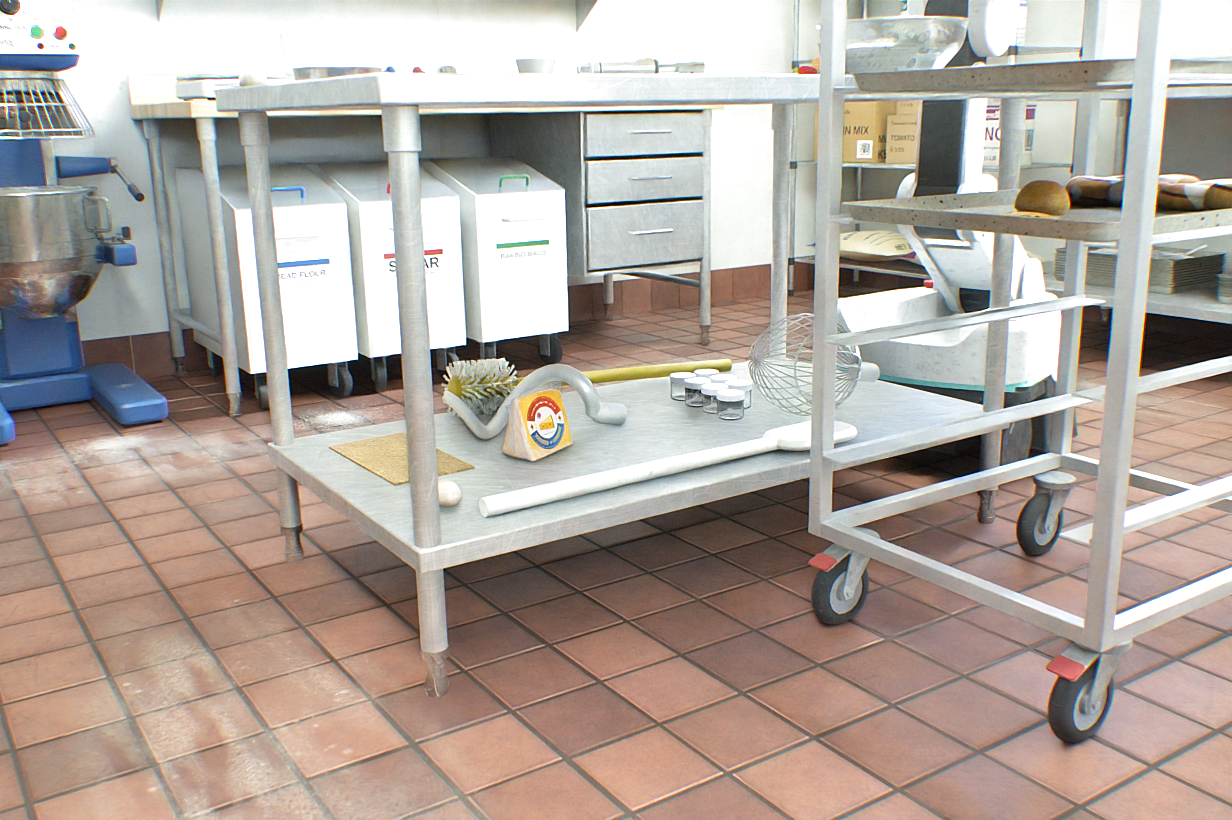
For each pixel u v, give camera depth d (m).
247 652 1.877
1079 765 1.511
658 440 2.181
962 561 2.202
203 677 1.796
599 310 4.899
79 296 3.204
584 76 1.610
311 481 2.018
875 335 1.847
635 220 4.007
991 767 1.510
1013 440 2.602
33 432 3.249
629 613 1.998
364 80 1.481
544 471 2.004
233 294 3.385
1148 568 2.148
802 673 1.771
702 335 4.294
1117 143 4.308
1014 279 2.848
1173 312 3.547
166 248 3.785
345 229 3.432
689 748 1.569
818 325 1.821
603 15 4.632
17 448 3.091
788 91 1.820
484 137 4.448
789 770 1.512
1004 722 1.620
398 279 1.567
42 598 2.107
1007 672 1.763
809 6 5.212
